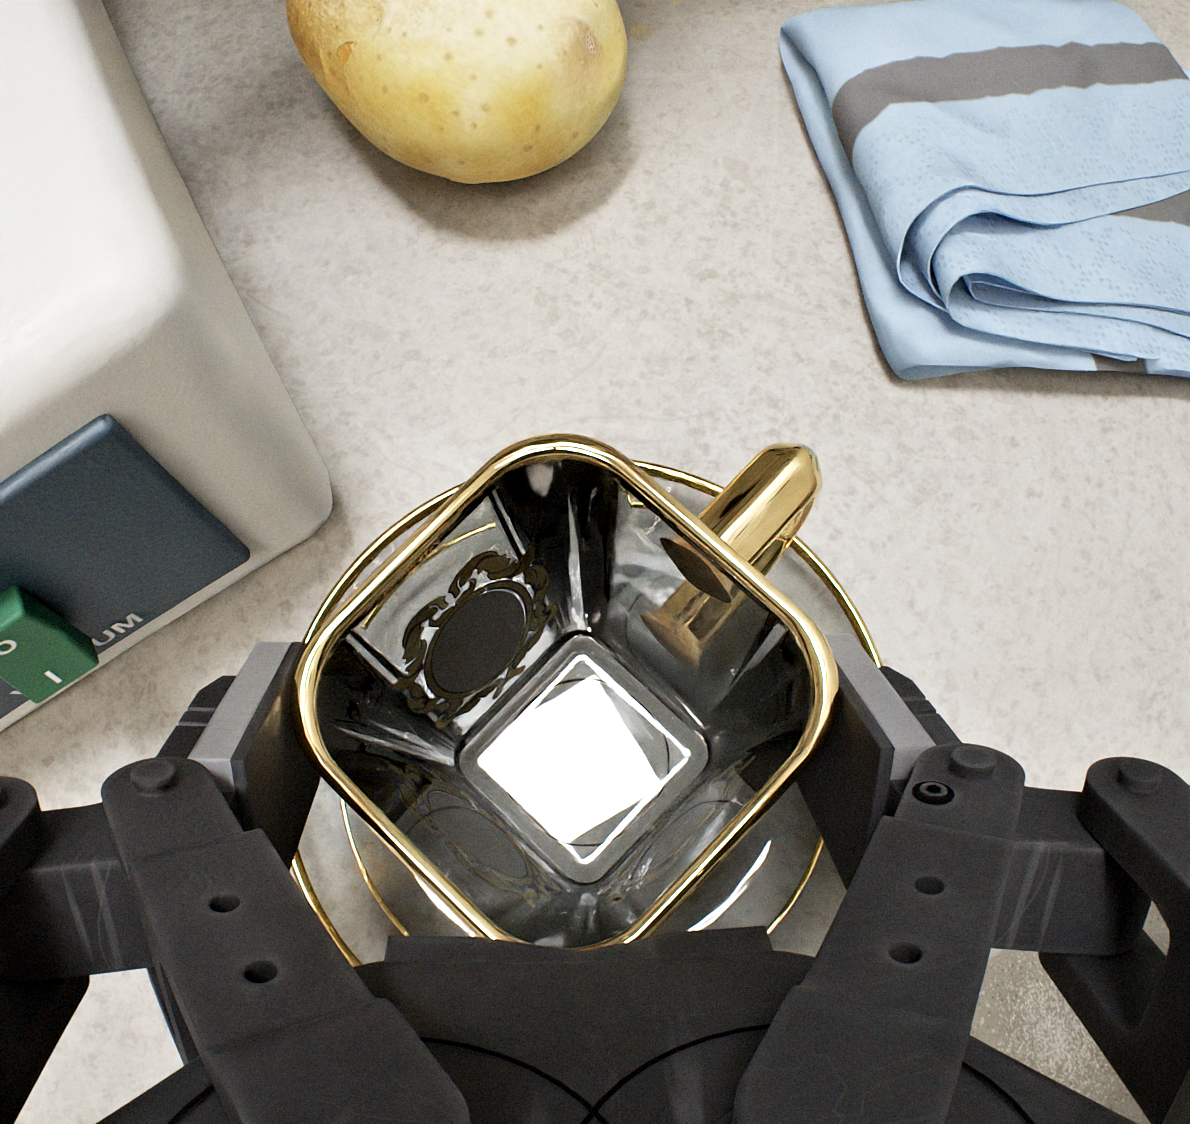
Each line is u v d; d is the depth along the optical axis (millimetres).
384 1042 55
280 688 122
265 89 260
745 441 220
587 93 204
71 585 158
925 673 203
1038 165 220
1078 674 201
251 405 156
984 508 214
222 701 117
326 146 251
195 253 152
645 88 252
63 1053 185
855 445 219
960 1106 58
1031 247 211
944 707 201
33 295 118
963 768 98
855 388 223
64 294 118
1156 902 82
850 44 221
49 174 125
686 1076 63
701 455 220
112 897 92
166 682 210
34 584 151
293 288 238
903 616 207
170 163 210
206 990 61
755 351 227
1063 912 96
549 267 236
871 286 219
